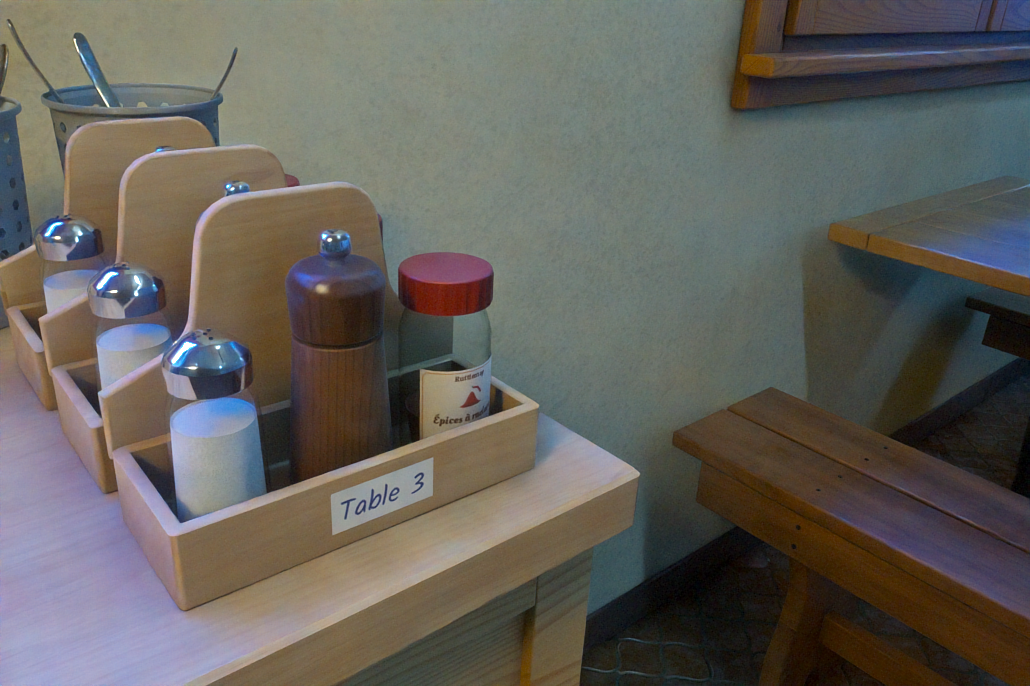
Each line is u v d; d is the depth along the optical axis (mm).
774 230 1463
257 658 301
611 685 1458
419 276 371
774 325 1575
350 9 826
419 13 876
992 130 1919
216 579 320
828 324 1717
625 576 1533
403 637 347
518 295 1110
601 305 1228
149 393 354
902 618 1133
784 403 1478
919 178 1761
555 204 1098
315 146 851
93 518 366
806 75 1222
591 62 1055
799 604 1312
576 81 1049
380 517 363
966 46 1587
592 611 1499
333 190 376
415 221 962
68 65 686
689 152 1240
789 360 1660
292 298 339
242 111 791
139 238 424
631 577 1548
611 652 1529
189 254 443
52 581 329
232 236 354
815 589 1316
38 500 376
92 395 429
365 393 355
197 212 438
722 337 1471
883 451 1342
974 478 1280
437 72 914
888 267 1809
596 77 1069
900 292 1893
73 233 445
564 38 1013
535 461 425
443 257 397
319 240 340
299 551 341
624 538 1486
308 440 359
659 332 1344
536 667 467
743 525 1307
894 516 1179
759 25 1198
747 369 1565
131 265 388
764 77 1176
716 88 1231
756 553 1812
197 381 312
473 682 447
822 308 1676
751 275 1464
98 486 384
